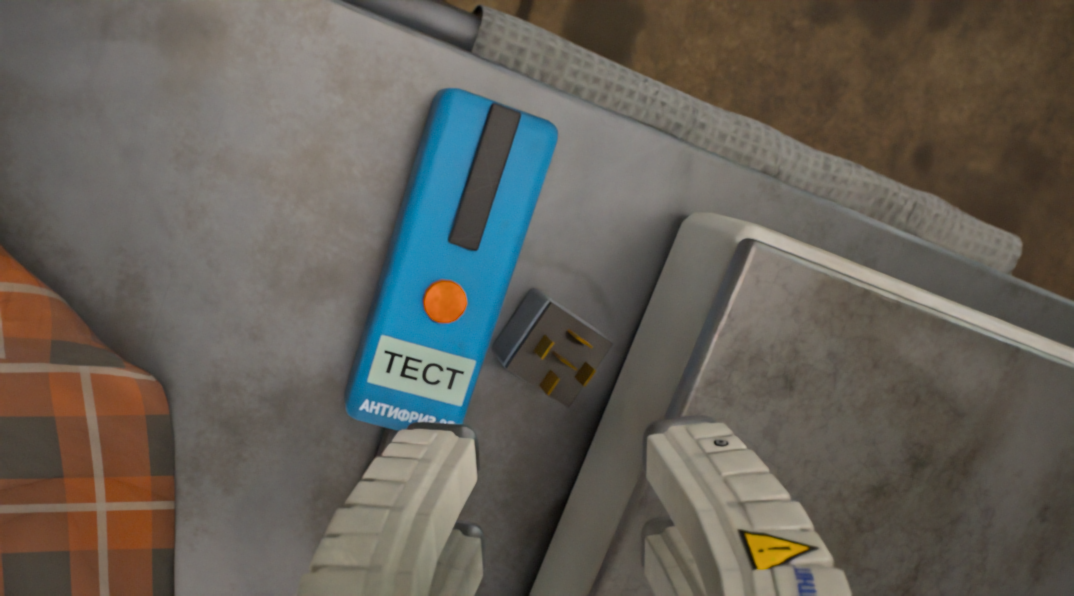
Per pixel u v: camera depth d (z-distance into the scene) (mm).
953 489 283
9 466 292
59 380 286
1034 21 1227
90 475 297
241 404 301
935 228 533
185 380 295
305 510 316
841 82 1202
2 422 287
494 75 286
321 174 284
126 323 286
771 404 263
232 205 282
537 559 339
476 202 273
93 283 281
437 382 290
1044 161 1291
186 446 301
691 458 210
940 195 1276
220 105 273
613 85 475
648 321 305
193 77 270
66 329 274
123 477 299
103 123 269
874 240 327
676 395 261
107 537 304
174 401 296
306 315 296
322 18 272
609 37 1129
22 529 298
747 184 312
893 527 283
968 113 1248
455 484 213
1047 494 291
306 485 313
